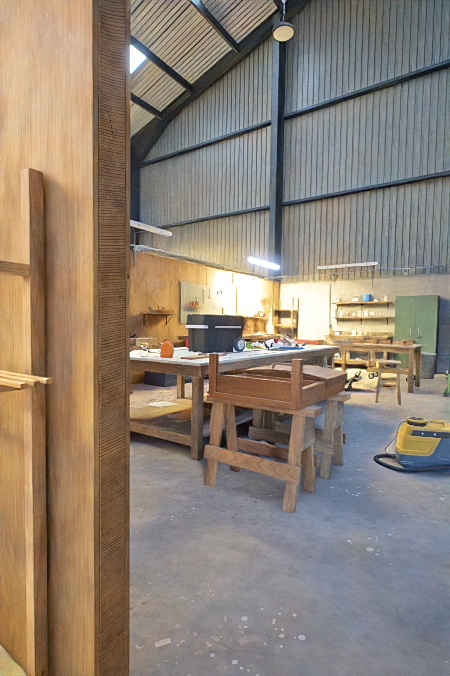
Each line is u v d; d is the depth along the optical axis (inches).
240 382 96.63
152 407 161.41
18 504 46.12
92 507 37.51
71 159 37.55
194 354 146.53
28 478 40.67
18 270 38.16
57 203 39.20
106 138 36.77
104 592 38.88
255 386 94.11
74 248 37.77
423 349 349.45
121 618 40.91
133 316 267.22
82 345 37.55
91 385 36.93
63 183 38.47
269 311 427.68
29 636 41.71
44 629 42.12
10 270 37.52
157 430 130.13
